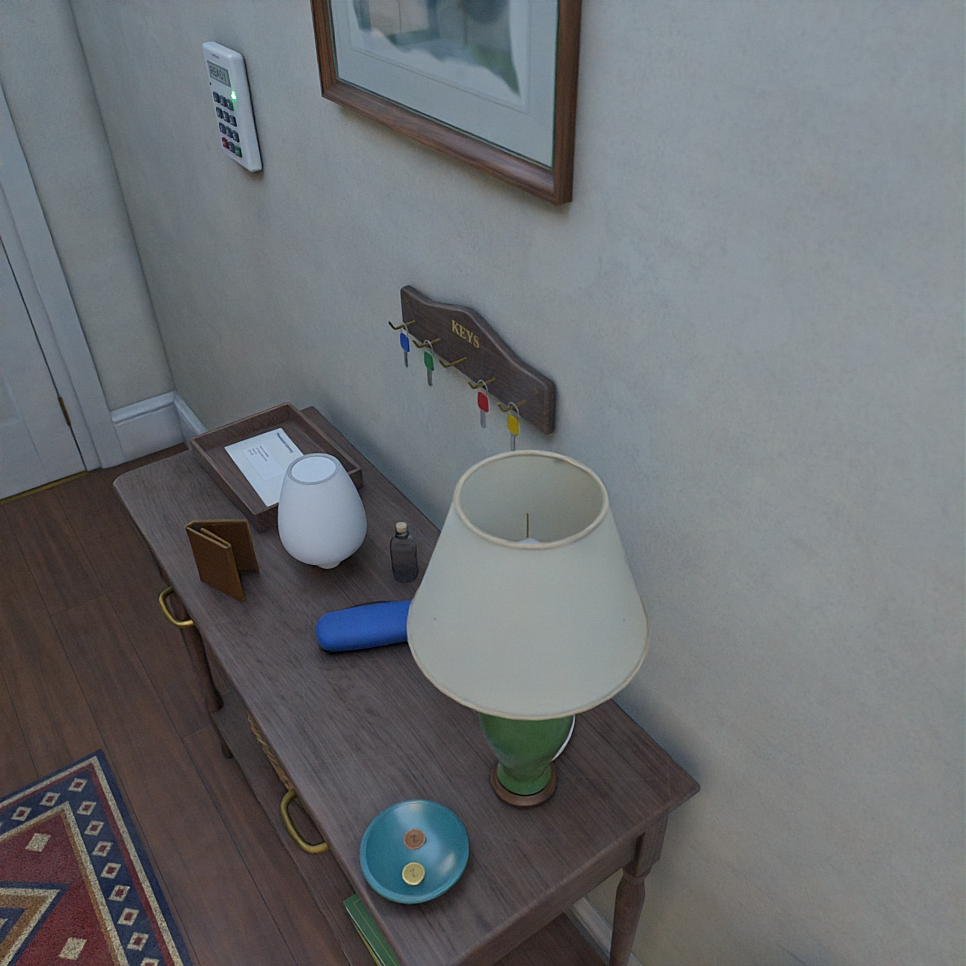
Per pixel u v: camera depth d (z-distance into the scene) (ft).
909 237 2.001
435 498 4.793
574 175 2.869
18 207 7.745
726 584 3.004
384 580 4.367
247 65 4.721
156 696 7.083
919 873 2.747
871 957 3.107
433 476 4.705
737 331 2.536
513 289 3.410
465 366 3.842
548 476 2.847
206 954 5.494
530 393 3.483
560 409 3.450
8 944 5.540
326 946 5.524
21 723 6.890
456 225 3.580
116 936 5.571
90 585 8.096
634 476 3.210
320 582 4.361
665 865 4.153
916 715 2.515
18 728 6.853
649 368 2.917
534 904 3.087
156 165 6.903
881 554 2.404
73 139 7.779
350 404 5.332
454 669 2.634
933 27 1.792
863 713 2.689
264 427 5.396
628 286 2.852
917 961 2.910
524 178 3.006
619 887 4.068
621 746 3.590
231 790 6.403
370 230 4.239
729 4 2.161
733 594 2.992
